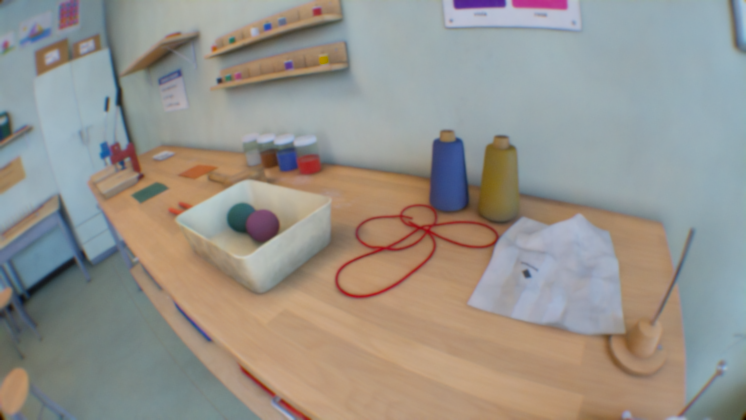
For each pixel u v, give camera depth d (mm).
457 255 565
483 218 662
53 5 1485
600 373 298
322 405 334
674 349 276
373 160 967
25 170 1751
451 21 643
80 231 2125
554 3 495
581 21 484
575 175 641
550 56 562
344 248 627
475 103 713
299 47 931
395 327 437
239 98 1220
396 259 577
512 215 621
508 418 284
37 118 1772
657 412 213
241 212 682
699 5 282
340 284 533
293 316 475
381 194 819
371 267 565
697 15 298
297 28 840
